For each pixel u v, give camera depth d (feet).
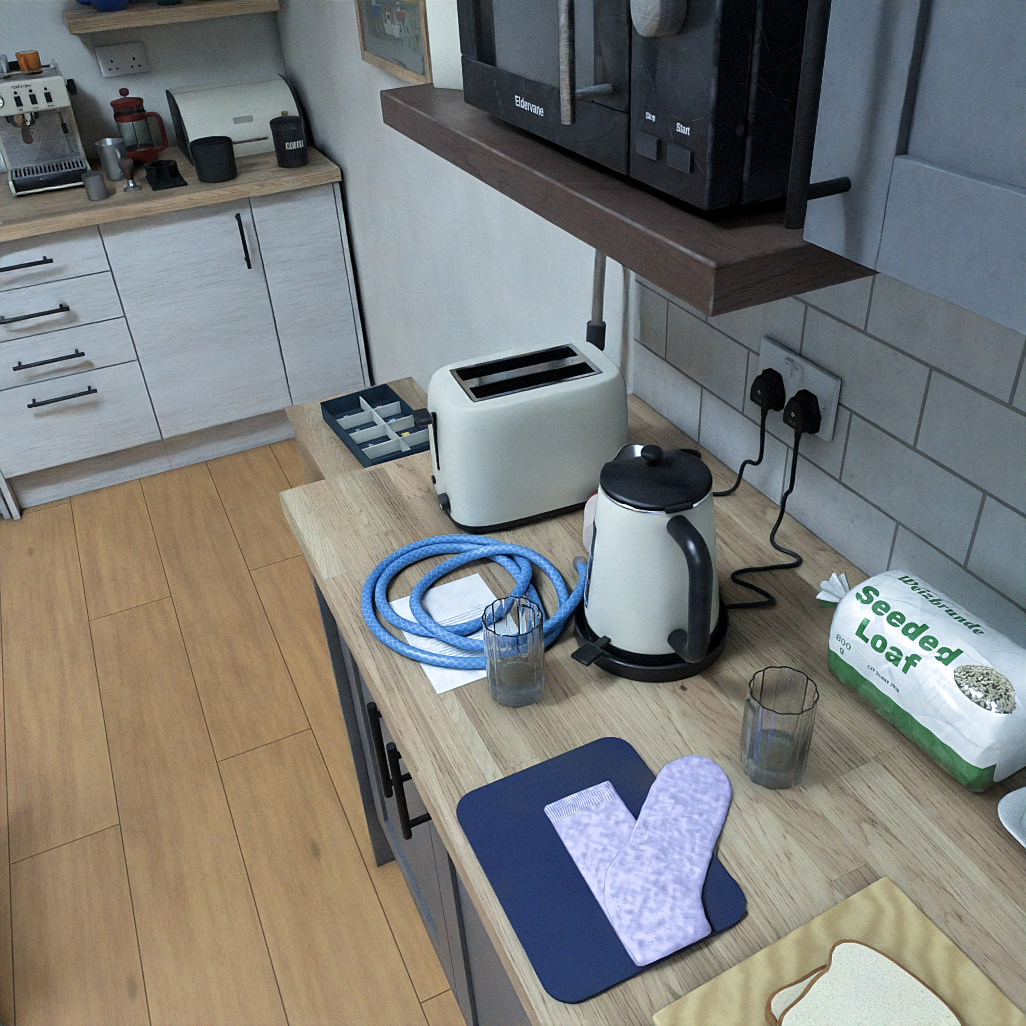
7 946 6.059
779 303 3.948
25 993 5.798
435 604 3.930
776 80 2.185
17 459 9.762
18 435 9.645
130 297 9.433
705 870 2.828
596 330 5.122
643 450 3.316
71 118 9.492
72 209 8.851
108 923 6.153
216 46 10.342
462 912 4.213
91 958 5.961
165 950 5.978
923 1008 2.350
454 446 4.080
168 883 6.371
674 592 3.343
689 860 2.848
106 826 6.779
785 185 2.344
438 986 5.693
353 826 6.664
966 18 1.645
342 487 4.702
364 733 5.436
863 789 3.067
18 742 7.483
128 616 8.673
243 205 9.448
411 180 7.853
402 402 8.244
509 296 6.653
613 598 3.423
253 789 6.978
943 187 1.757
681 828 2.942
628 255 2.476
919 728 3.084
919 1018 2.331
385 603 3.885
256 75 10.650
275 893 6.265
